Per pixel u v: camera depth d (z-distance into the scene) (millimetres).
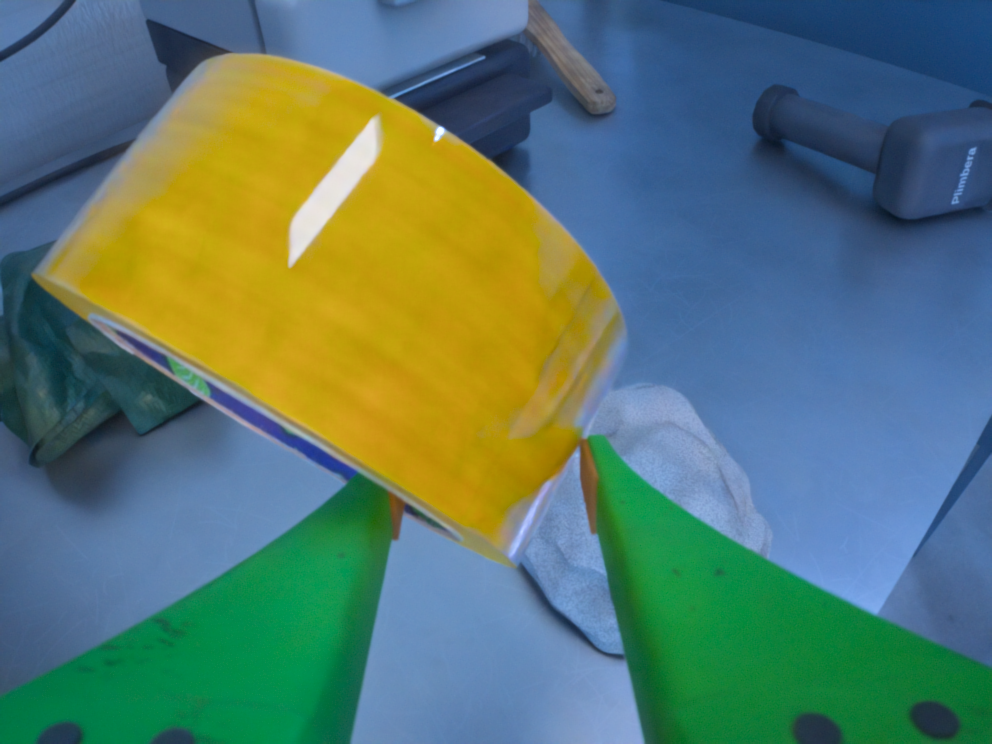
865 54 869
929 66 817
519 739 257
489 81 496
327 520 102
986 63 766
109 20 598
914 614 1190
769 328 409
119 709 65
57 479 351
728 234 476
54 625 293
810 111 516
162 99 673
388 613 295
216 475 350
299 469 351
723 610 78
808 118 516
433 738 258
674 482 295
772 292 431
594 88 606
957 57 787
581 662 277
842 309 418
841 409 363
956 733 59
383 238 93
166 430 373
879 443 346
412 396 93
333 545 95
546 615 292
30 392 323
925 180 446
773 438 352
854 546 306
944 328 403
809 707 63
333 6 382
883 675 66
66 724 62
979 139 437
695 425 338
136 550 320
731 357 393
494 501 105
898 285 432
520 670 276
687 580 84
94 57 605
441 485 96
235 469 352
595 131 587
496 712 265
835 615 76
